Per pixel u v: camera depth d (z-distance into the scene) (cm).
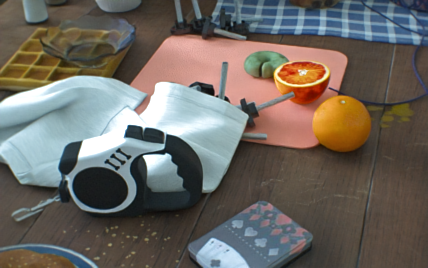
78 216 70.6
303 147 78.3
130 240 67.4
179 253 65.6
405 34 100.6
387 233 66.7
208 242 64.5
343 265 63.5
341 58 95.1
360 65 94.0
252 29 104.0
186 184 67.7
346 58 95.0
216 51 98.3
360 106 75.6
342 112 74.5
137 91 88.8
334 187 72.8
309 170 75.3
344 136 74.5
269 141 79.5
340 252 64.9
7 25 109.1
